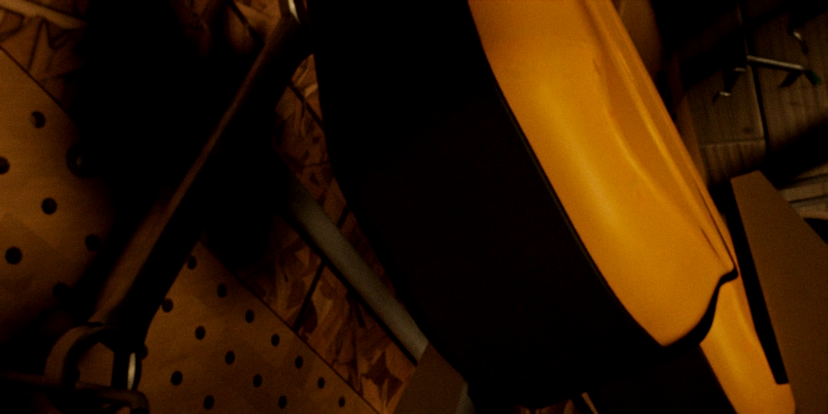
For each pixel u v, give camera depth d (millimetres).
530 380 91
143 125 384
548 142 74
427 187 79
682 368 125
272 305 460
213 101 392
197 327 380
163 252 265
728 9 537
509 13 77
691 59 581
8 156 296
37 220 305
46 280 307
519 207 76
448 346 84
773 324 82
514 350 84
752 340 125
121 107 374
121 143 372
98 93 363
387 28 86
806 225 93
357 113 82
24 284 298
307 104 500
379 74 83
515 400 96
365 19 89
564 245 76
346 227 530
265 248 457
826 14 518
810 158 624
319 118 511
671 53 564
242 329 401
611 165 75
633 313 80
